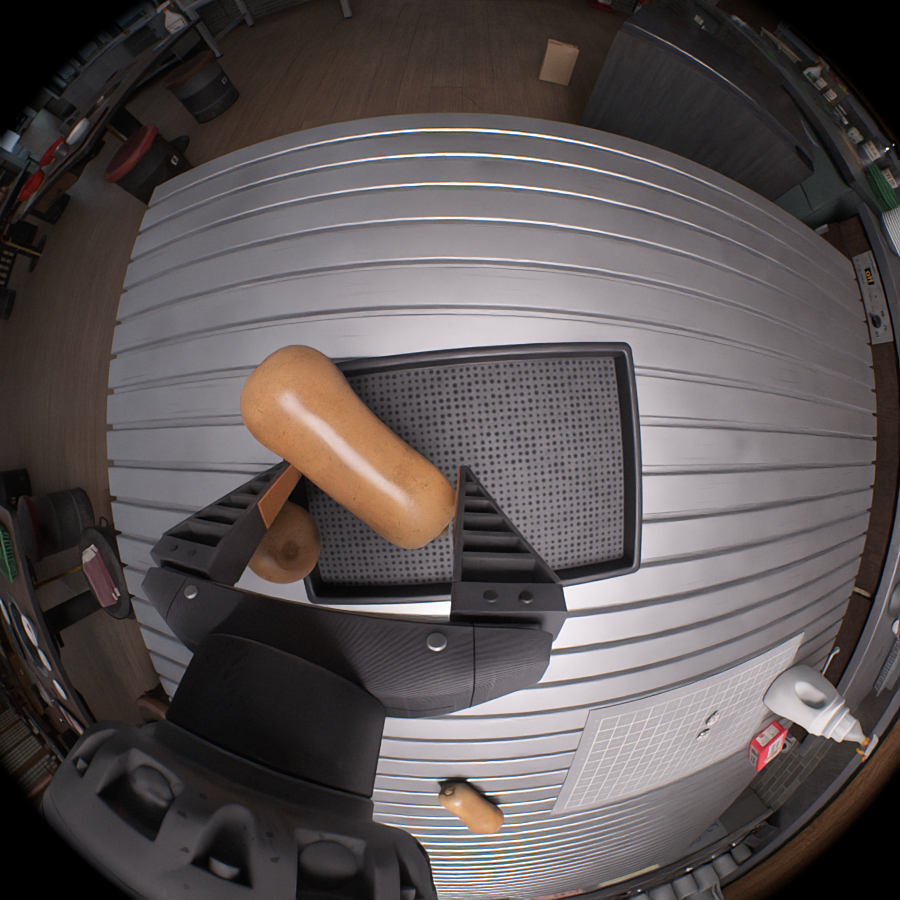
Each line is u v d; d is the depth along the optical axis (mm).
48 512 810
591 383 278
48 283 1033
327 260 287
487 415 280
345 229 293
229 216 282
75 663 1224
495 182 281
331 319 291
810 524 302
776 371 290
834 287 277
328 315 302
